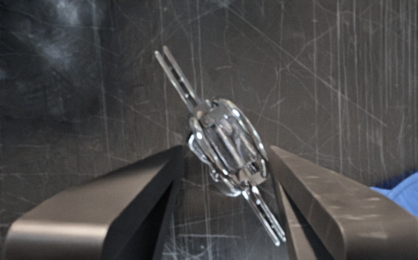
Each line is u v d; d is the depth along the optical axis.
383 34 0.175
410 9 0.175
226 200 0.171
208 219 0.171
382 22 0.174
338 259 0.078
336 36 0.172
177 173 0.135
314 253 0.114
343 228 0.076
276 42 0.168
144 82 0.162
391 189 0.182
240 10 0.165
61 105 0.159
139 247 0.111
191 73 0.165
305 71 0.171
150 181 0.100
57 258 0.070
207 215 0.171
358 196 0.091
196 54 0.164
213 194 0.170
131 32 0.160
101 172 0.163
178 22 0.162
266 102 0.170
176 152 0.130
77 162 0.161
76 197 0.085
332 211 0.083
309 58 0.171
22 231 0.071
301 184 0.102
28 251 0.070
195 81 0.165
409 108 0.179
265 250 0.176
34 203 0.160
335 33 0.172
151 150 0.165
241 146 0.170
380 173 0.180
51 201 0.082
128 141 0.163
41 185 0.160
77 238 0.071
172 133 0.166
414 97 0.179
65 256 0.070
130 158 0.164
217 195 0.171
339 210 0.083
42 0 0.154
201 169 0.169
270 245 0.176
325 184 0.100
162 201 0.123
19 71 0.155
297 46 0.170
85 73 0.159
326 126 0.175
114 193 0.089
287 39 0.169
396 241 0.075
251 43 0.167
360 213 0.081
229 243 0.173
